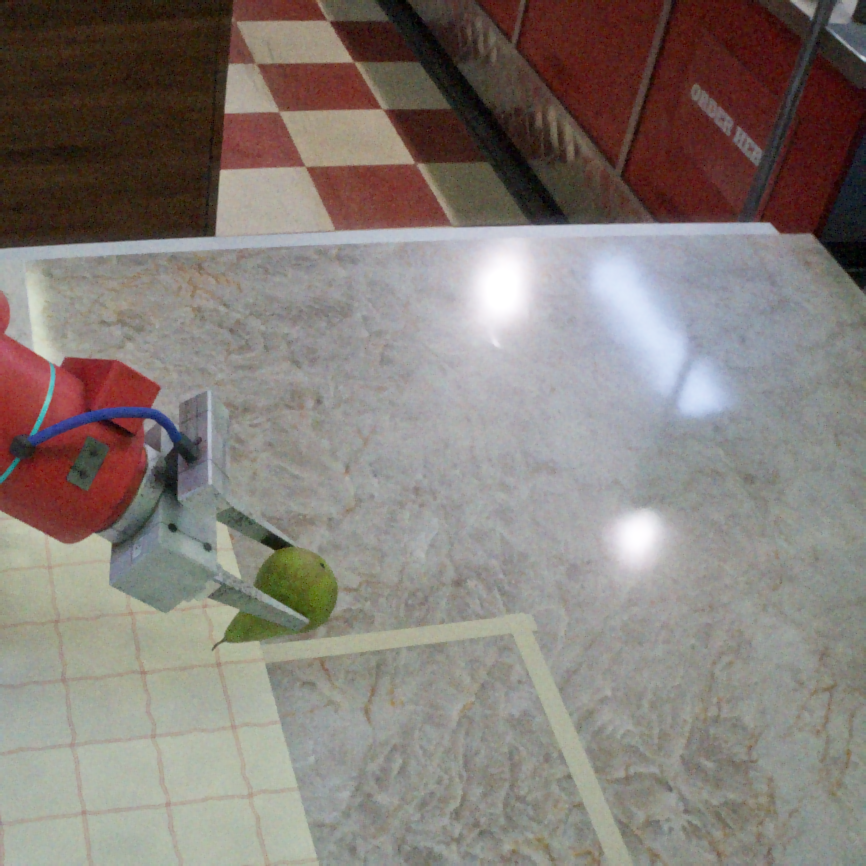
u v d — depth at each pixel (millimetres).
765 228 1599
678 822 943
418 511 1162
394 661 1035
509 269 1460
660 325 1409
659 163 2500
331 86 3509
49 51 1845
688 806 954
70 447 737
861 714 1031
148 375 1267
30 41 1826
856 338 1433
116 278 1381
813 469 1254
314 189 3093
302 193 3075
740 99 2185
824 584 1138
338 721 988
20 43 1825
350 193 3094
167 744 959
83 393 756
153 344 1303
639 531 1167
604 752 986
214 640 1034
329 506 1156
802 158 2038
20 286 1339
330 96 3463
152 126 1981
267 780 943
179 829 907
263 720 982
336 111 3401
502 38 3142
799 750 1000
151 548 767
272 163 3167
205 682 1003
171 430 751
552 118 2945
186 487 757
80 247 1424
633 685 1036
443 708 1005
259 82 3489
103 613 1045
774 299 1474
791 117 1740
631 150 2604
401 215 3041
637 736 999
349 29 3806
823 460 1266
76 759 942
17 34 1813
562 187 2941
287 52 3647
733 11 2168
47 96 1901
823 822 951
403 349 1332
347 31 3794
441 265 1453
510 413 1273
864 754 1001
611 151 2690
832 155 1958
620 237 1537
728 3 2179
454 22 3457
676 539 1164
